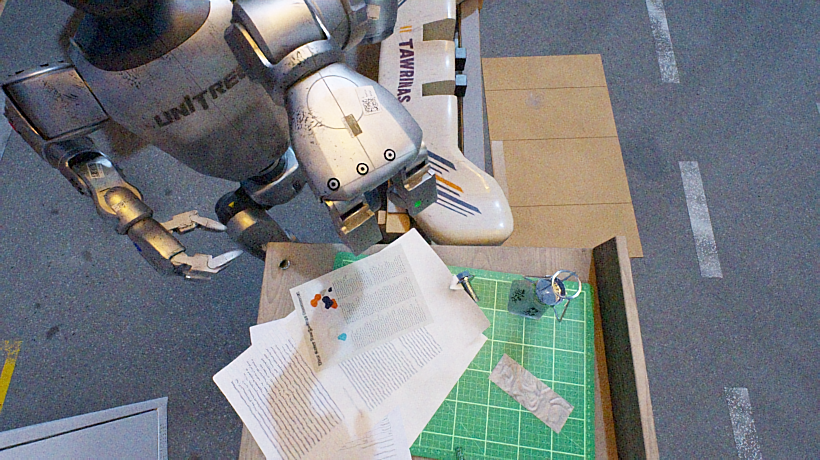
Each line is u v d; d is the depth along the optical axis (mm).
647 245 1499
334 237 1528
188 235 1540
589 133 1642
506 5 1858
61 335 1433
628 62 1750
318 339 619
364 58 1780
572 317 625
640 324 1412
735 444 1293
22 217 1574
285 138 666
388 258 657
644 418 511
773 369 1360
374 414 585
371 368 604
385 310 630
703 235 1506
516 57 1763
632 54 1763
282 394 598
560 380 597
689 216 1531
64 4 1903
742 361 1370
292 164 779
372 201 324
